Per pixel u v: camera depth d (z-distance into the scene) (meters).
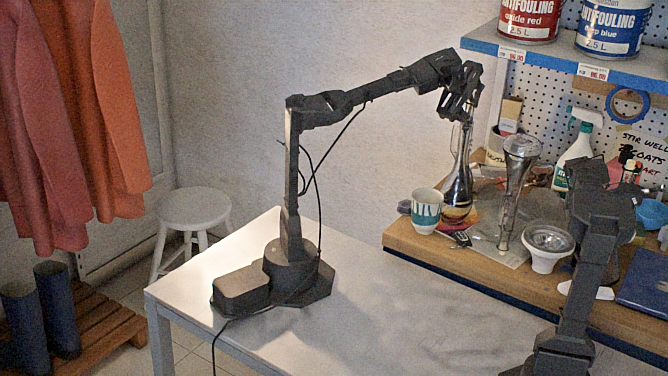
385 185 2.484
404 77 1.439
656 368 1.424
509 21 1.743
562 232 1.615
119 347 2.626
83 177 1.880
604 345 1.478
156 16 2.764
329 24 2.343
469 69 1.575
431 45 2.159
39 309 2.199
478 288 1.649
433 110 2.248
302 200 2.751
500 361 1.425
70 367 2.385
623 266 1.650
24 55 1.659
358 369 1.391
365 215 2.594
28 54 1.664
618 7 1.599
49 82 1.721
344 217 2.659
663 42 1.777
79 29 1.861
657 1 1.747
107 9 1.831
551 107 2.014
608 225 1.086
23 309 2.150
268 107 2.654
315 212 2.737
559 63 1.666
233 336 1.462
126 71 1.913
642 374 1.407
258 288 1.526
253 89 2.661
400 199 2.470
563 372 1.260
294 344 1.447
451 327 1.511
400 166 2.412
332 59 2.394
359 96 1.432
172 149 3.079
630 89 1.799
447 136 2.257
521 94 2.050
